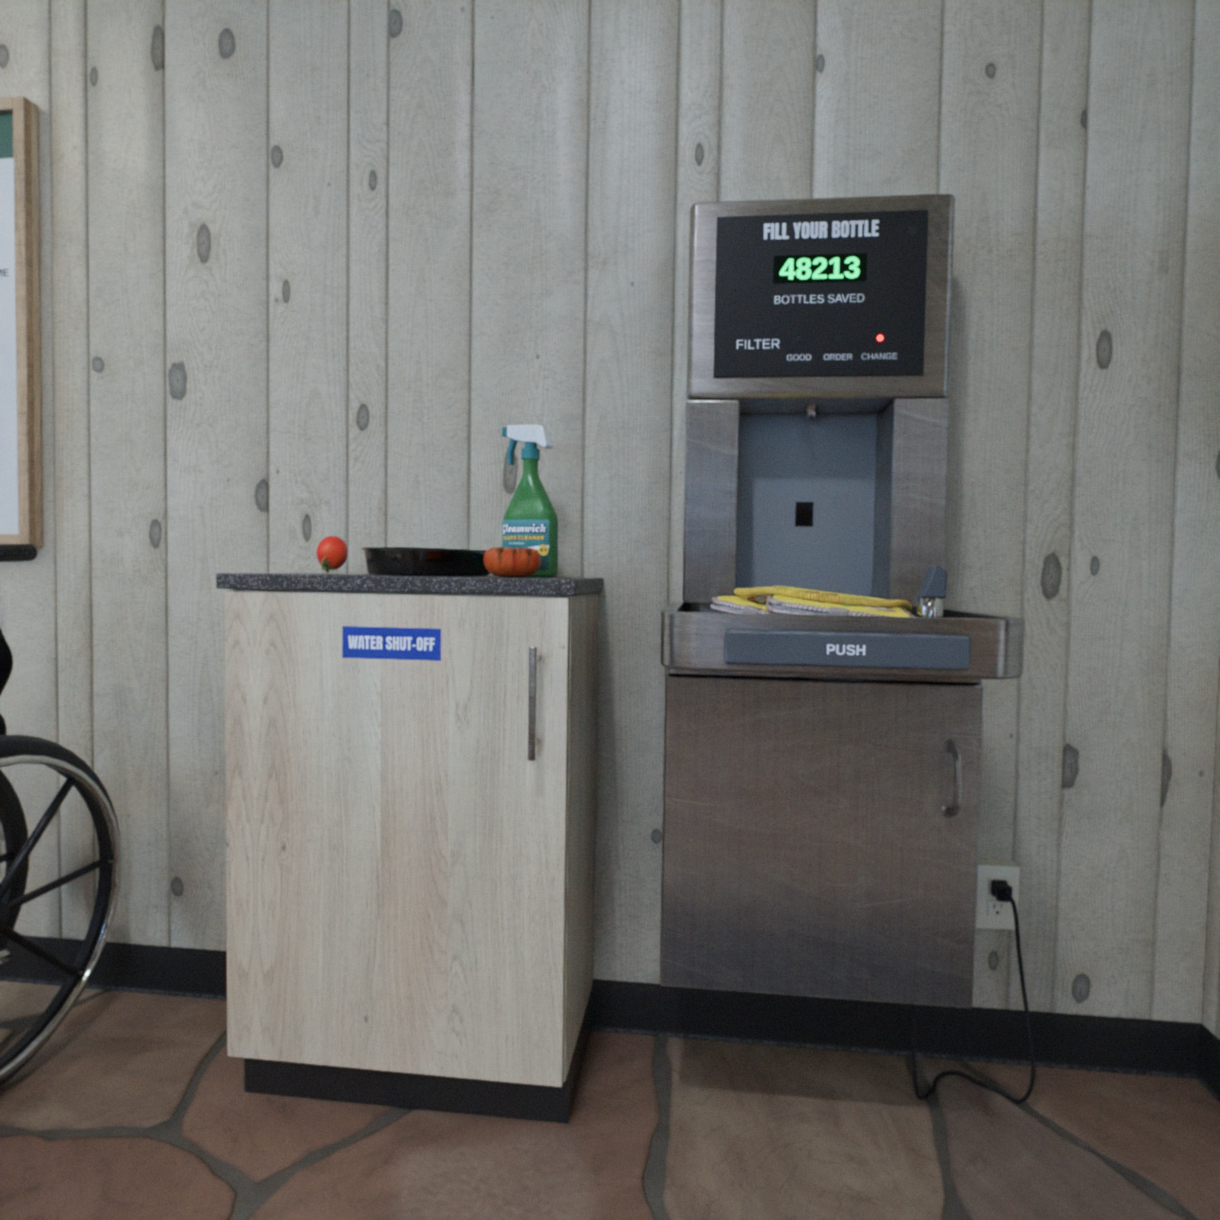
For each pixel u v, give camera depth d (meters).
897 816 1.169
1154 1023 1.417
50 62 1.595
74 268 1.603
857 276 1.281
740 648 0.991
